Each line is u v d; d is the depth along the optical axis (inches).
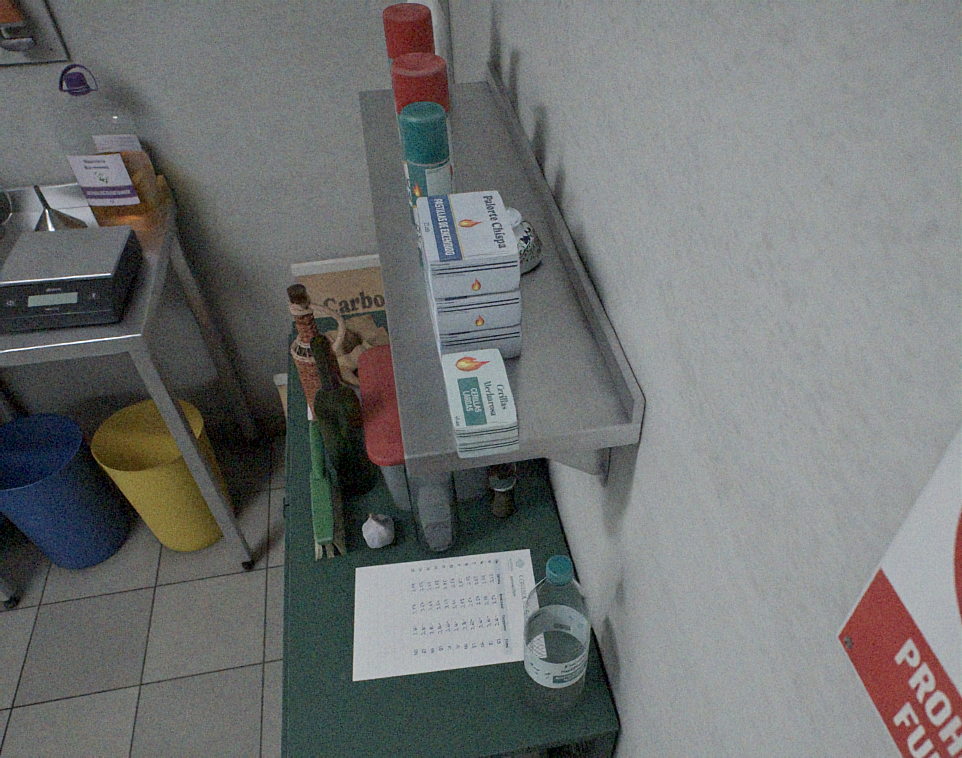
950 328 11.86
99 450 82.59
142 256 70.20
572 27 30.42
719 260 19.99
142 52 68.13
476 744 41.38
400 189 41.50
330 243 85.60
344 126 76.47
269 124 74.86
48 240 66.50
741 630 22.51
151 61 68.79
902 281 12.82
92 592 87.64
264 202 80.57
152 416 87.72
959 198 11.25
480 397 27.82
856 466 15.08
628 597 36.15
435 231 29.13
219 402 99.00
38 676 80.56
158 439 90.01
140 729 76.65
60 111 70.28
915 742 14.25
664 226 23.63
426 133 30.90
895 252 12.89
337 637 45.80
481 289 28.95
